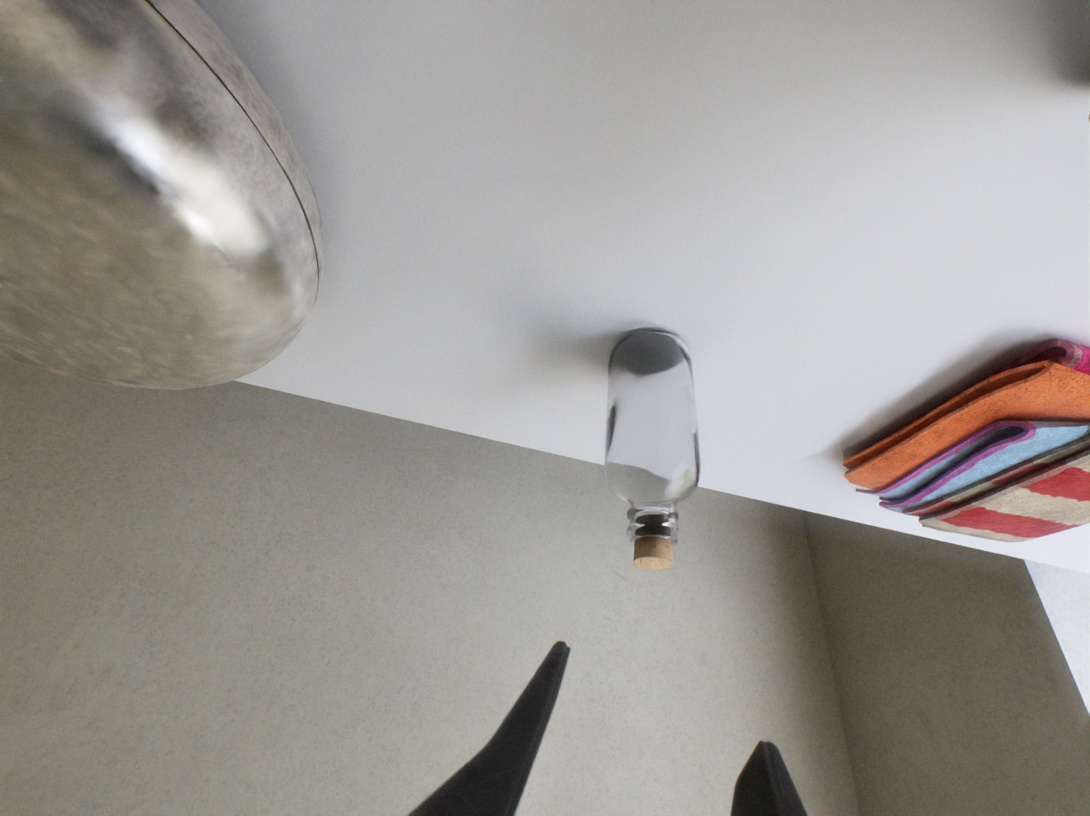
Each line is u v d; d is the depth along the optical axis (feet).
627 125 0.482
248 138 0.394
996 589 1.771
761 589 2.457
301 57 0.457
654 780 1.882
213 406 2.072
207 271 0.412
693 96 0.454
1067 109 0.434
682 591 2.318
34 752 1.414
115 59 0.316
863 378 0.771
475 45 0.436
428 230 0.609
